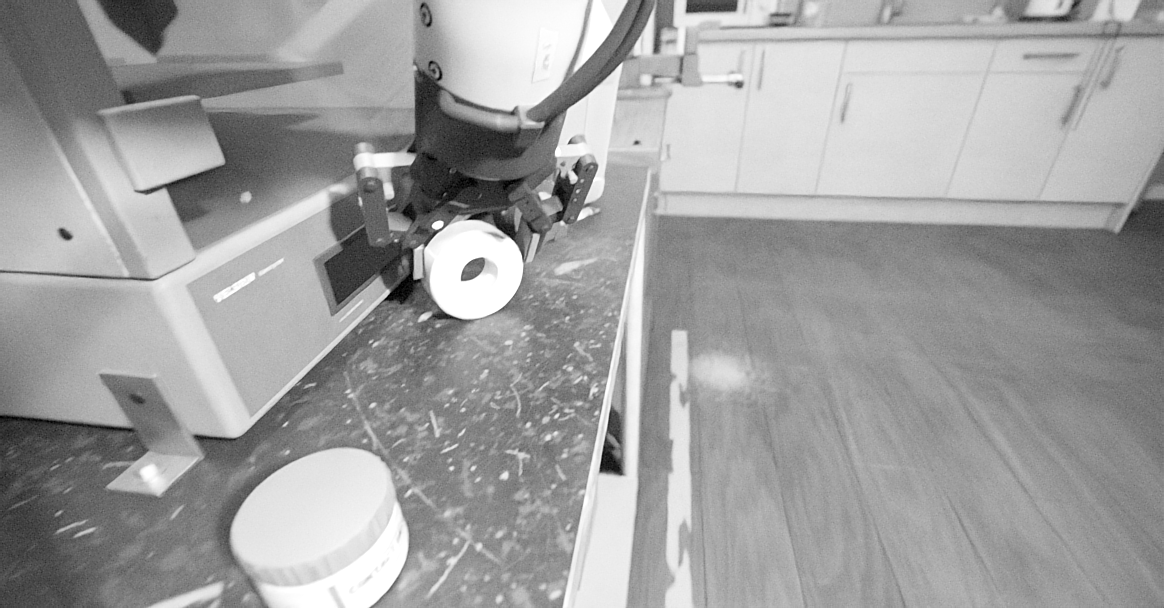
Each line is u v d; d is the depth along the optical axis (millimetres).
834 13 2630
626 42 188
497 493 235
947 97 2251
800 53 2248
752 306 1891
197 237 244
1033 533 1055
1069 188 2365
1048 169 2338
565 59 208
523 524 221
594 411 283
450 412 284
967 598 941
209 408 239
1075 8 2478
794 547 1038
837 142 2411
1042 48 2112
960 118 2285
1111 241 2346
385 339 350
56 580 202
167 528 222
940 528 1069
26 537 220
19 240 203
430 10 190
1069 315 1794
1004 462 1222
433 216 286
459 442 264
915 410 1385
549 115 213
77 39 172
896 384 1482
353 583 179
